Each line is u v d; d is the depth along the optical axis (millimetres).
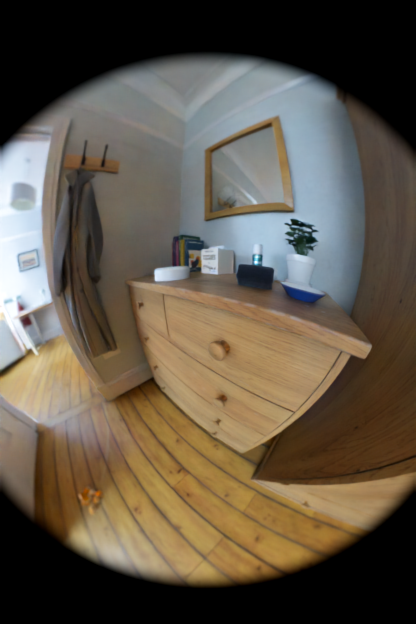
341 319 129
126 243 622
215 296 214
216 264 553
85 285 434
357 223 180
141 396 871
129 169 346
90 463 236
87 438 377
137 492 195
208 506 179
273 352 187
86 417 519
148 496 191
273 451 406
